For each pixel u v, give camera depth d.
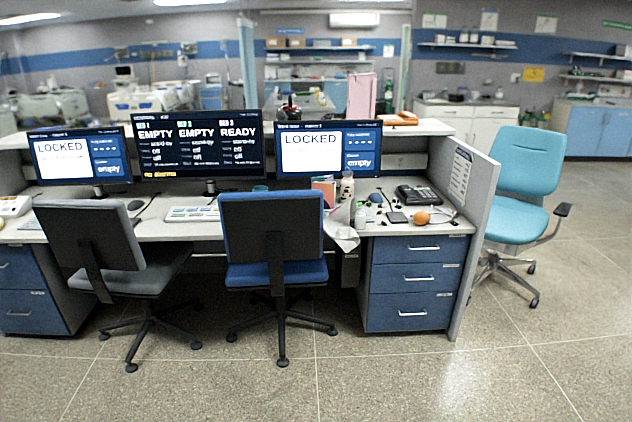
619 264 2.478
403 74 8.158
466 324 1.987
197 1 6.625
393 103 8.466
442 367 1.713
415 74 4.672
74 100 6.853
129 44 7.629
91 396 1.548
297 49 7.838
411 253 1.641
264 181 2.150
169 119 1.690
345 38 7.543
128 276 1.594
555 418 1.405
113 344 1.863
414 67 4.627
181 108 8.361
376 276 1.697
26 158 2.078
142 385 1.622
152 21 7.419
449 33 4.432
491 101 4.497
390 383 1.637
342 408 1.520
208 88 7.656
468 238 1.612
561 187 3.957
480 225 1.530
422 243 1.617
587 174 4.391
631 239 2.815
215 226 1.605
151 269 1.647
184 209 1.704
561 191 3.843
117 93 6.342
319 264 1.672
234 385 1.637
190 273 2.491
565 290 2.231
